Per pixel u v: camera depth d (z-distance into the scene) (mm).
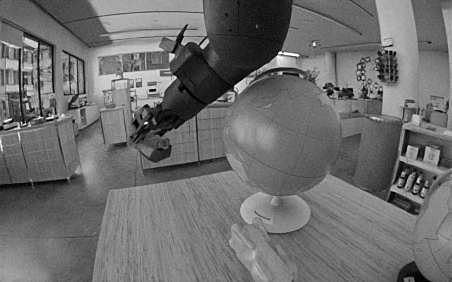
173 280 203
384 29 2544
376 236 226
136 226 309
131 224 313
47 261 908
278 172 232
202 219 338
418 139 1120
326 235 263
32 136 1874
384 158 1693
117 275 196
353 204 330
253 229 222
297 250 244
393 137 1604
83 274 923
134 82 9820
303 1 4985
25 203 1565
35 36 3203
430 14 2633
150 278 202
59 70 5030
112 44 8818
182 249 262
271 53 166
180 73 286
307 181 237
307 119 216
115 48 8945
